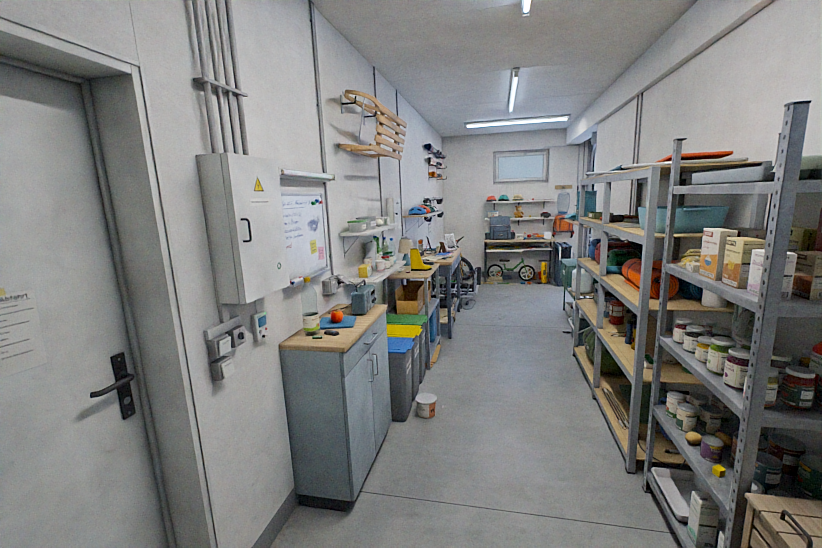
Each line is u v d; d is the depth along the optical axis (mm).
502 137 7009
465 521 1913
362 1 2180
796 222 1622
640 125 3391
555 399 3009
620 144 3964
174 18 1265
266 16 1766
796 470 1447
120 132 1167
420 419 2808
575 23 2572
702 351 1573
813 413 1207
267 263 1561
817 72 1519
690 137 2521
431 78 3642
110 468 1244
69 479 1125
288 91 1953
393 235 3930
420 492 2113
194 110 1350
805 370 1226
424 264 3985
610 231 2556
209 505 1429
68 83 1118
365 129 3088
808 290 1176
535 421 2729
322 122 2293
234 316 1552
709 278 1494
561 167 6899
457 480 2191
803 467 1368
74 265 1136
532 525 1875
